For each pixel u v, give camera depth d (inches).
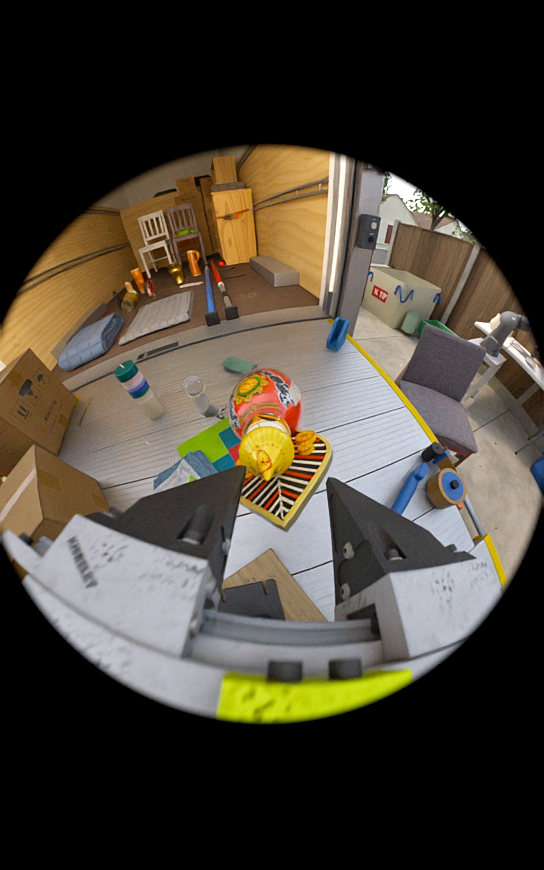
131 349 34.39
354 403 22.14
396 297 82.83
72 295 44.81
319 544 14.47
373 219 16.39
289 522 3.13
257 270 57.27
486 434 54.09
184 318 36.57
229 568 13.85
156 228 72.80
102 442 21.65
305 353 27.91
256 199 48.69
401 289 77.36
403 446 18.52
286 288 45.55
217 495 2.71
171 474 17.80
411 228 73.23
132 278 95.83
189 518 2.10
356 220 17.62
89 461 20.14
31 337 29.78
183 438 21.04
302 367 26.12
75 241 40.20
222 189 45.95
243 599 11.63
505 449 49.27
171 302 46.00
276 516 3.32
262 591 11.91
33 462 9.87
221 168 47.24
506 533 33.93
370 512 2.67
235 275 56.82
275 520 3.24
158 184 77.05
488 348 43.96
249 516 16.18
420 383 42.07
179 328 36.46
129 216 74.29
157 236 76.55
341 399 22.58
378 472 17.34
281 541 14.87
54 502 9.45
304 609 11.24
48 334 35.95
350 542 2.40
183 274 71.95
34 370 17.77
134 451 20.51
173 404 24.07
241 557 14.32
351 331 34.94
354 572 2.11
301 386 24.09
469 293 62.32
